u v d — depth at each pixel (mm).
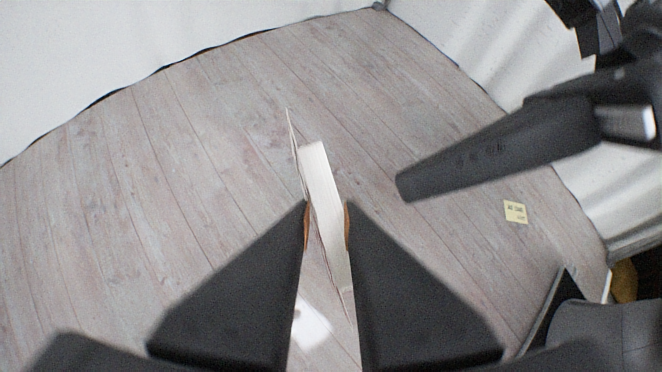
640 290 945
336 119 595
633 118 56
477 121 701
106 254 363
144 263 375
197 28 572
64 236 351
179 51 580
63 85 398
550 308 415
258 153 517
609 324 274
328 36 750
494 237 527
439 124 657
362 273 86
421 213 522
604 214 580
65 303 298
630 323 233
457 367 51
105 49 429
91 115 479
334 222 150
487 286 468
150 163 461
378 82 686
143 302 345
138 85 543
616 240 558
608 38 86
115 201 410
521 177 636
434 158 143
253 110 565
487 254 504
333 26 784
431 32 839
